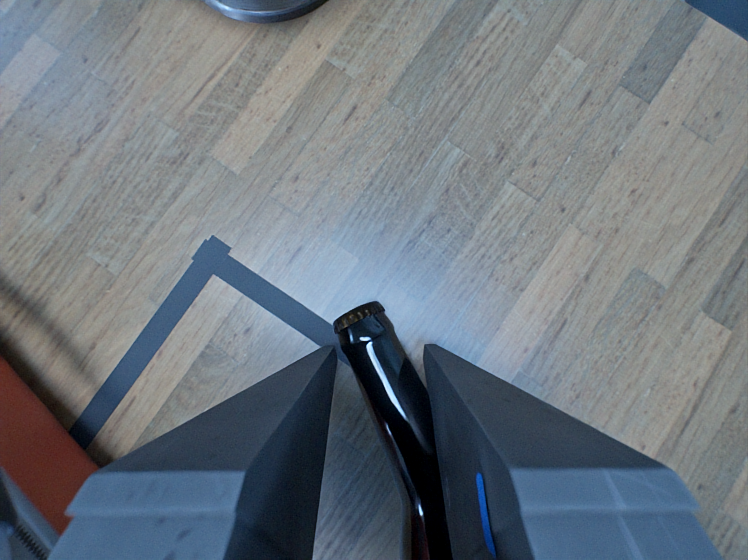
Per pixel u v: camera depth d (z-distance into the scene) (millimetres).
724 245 150
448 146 153
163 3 157
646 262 149
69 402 145
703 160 152
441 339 147
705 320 148
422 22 157
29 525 103
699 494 143
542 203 151
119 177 152
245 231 150
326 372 114
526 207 151
